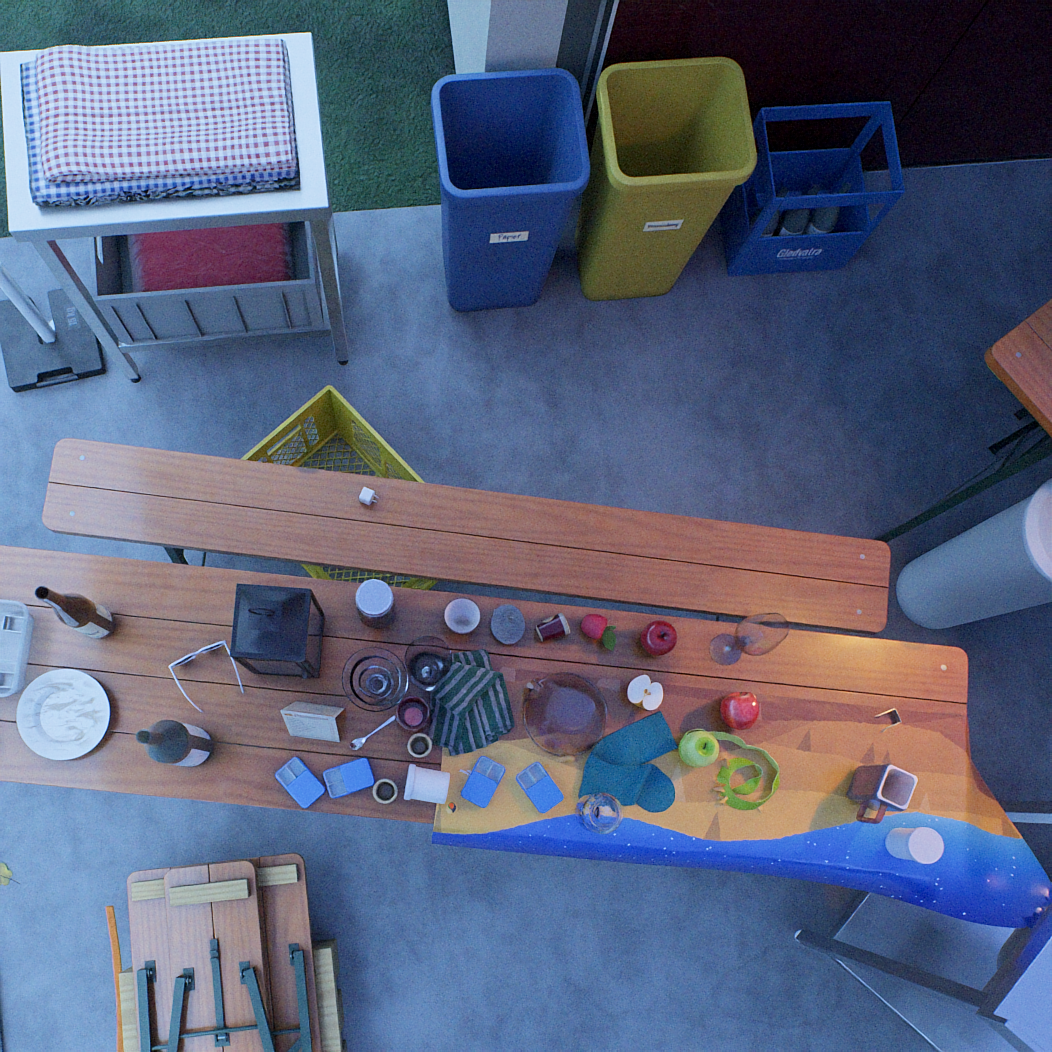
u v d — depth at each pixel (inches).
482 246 87.11
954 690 65.80
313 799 62.09
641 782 62.93
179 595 64.05
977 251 103.61
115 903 90.58
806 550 78.95
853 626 78.32
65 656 63.17
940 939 86.30
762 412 100.05
